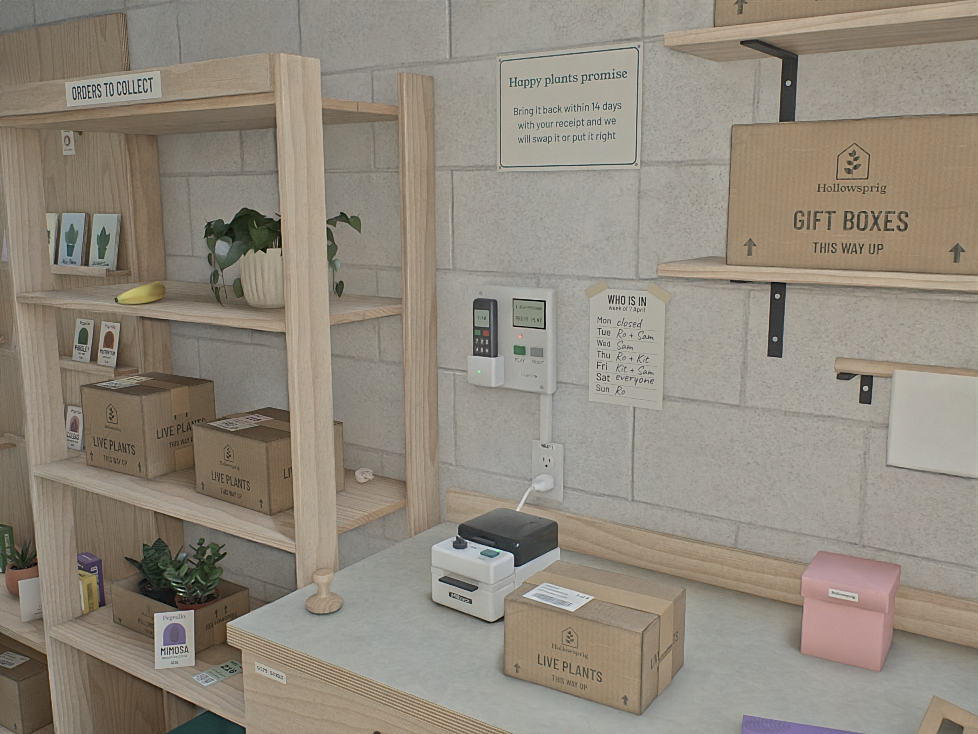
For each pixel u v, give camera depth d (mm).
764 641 1432
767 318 1532
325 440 1689
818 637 1376
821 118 1436
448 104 1828
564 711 1241
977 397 1238
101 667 2470
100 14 2402
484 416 1895
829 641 1368
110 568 2739
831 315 1473
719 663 1366
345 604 1568
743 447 1590
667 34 1343
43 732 2641
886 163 1218
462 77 1800
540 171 1733
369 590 1623
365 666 1362
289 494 1854
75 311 2637
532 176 1745
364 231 2003
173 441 2103
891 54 1367
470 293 1868
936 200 1191
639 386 1680
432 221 1877
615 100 1622
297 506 1660
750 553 1597
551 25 1674
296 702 1448
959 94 1325
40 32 2527
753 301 1541
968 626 1408
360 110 1704
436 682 1316
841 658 1363
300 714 1447
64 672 2284
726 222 1547
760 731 1173
